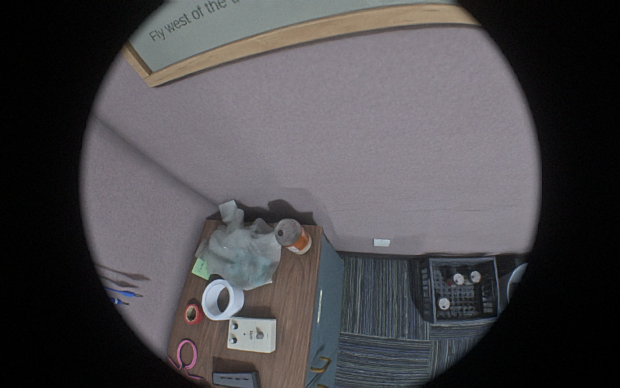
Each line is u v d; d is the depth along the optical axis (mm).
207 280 575
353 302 1124
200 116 348
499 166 351
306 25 189
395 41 204
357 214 655
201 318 516
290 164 448
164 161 514
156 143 442
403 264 1154
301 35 199
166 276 547
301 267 527
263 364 428
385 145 354
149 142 441
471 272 930
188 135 401
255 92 291
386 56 221
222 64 255
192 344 480
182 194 621
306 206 653
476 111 260
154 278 509
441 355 863
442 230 691
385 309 1061
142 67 246
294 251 506
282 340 448
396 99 270
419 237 790
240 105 316
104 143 397
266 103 307
